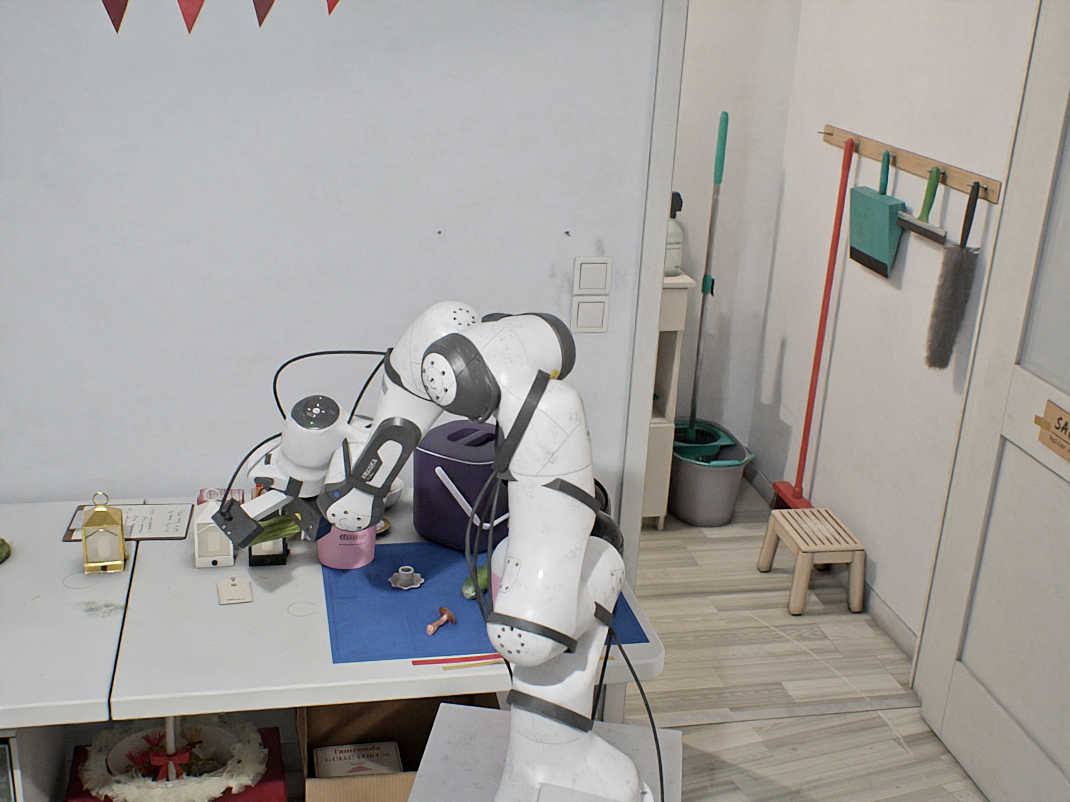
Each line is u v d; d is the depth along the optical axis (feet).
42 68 7.419
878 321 11.939
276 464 6.339
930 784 9.718
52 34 7.364
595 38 7.999
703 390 14.862
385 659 6.643
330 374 8.462
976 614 9.745
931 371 11.019
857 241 11.946
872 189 11.776
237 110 7.725
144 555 7.627
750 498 14.699
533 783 5.445
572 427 4.999
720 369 14.805
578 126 8.184
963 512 9.827
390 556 7.756
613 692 9.822
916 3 11.098
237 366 8.314
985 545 9.601
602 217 8.442
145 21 7.438
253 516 6.285
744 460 13.578
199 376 8.287
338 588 7.345
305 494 6.368
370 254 8.218
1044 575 8.839
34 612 6.938
